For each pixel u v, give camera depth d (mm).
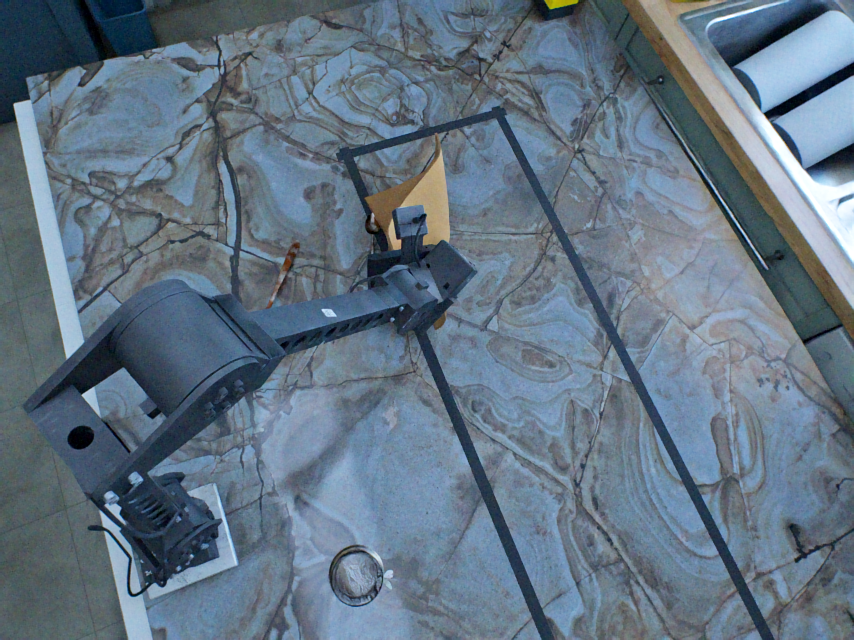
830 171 1362
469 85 1207
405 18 1255
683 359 1038
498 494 928
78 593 1569
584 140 1185
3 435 1690
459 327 1020
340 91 1172
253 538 873
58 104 1102
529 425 971
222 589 846
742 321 1075
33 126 1084
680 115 1326
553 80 1232
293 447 924
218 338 400
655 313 1065
